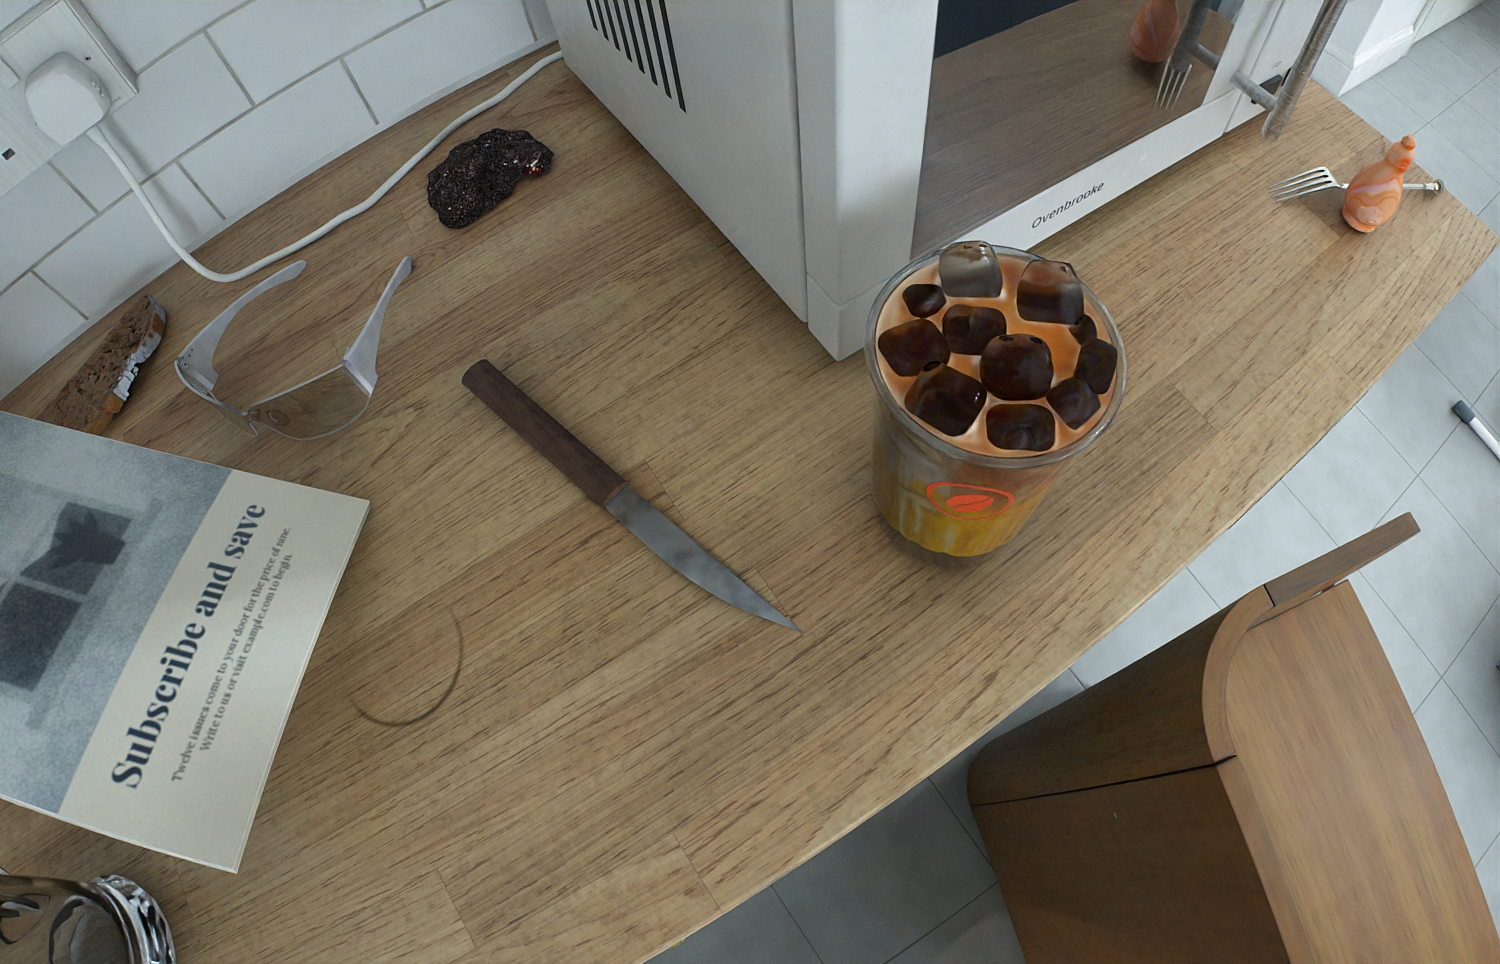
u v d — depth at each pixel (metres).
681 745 0.340
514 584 0.381
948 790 1.141
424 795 0.338
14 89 0.333
